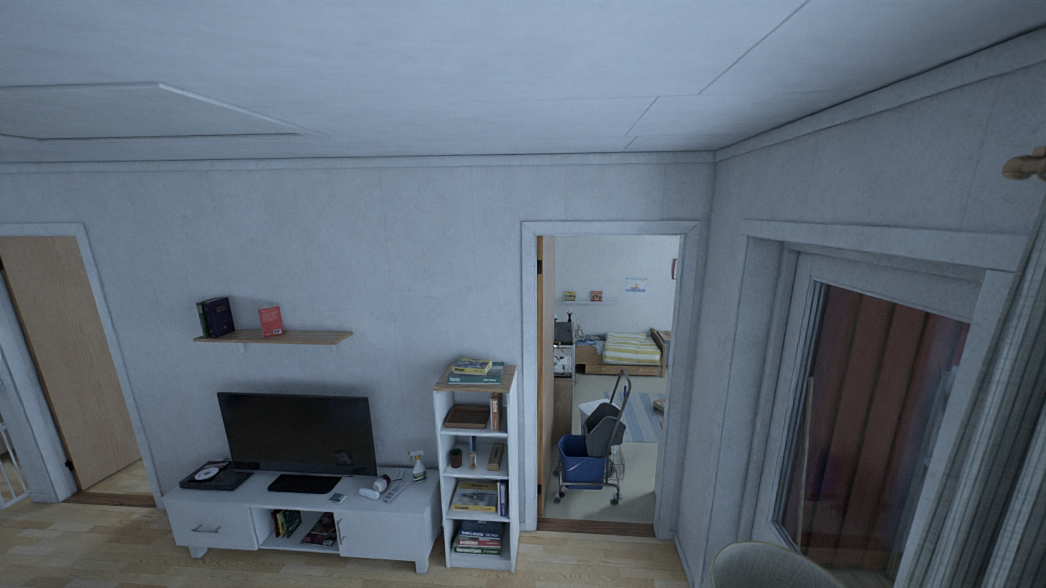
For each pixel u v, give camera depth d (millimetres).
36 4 565
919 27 654
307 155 2122
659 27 648
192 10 584
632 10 592
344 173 2216
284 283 2416
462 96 1036
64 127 1385
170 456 2831
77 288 3073
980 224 749
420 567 2405
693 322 2274
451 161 2140
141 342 2606
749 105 1144
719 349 1969
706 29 656
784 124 1407
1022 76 684
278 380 2596
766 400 1806
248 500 2351
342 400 2320
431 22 626
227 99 1050
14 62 783
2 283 2710
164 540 2675
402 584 2350
